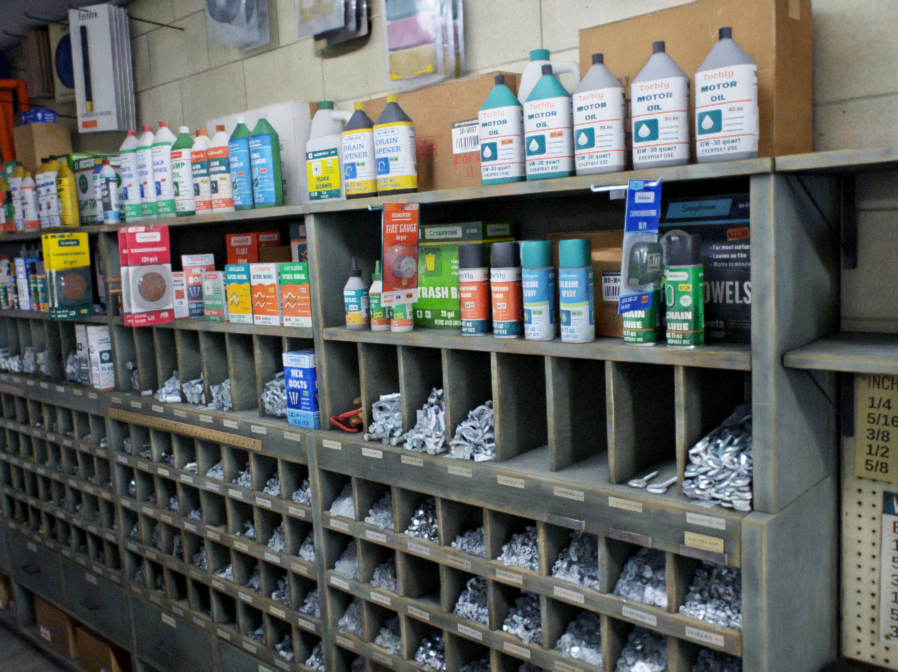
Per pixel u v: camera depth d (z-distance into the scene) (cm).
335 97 248.7
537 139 161.4
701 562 157.5
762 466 139.9
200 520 265.6
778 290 136.4
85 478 320.1
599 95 151.2
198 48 293.6
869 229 154.4
